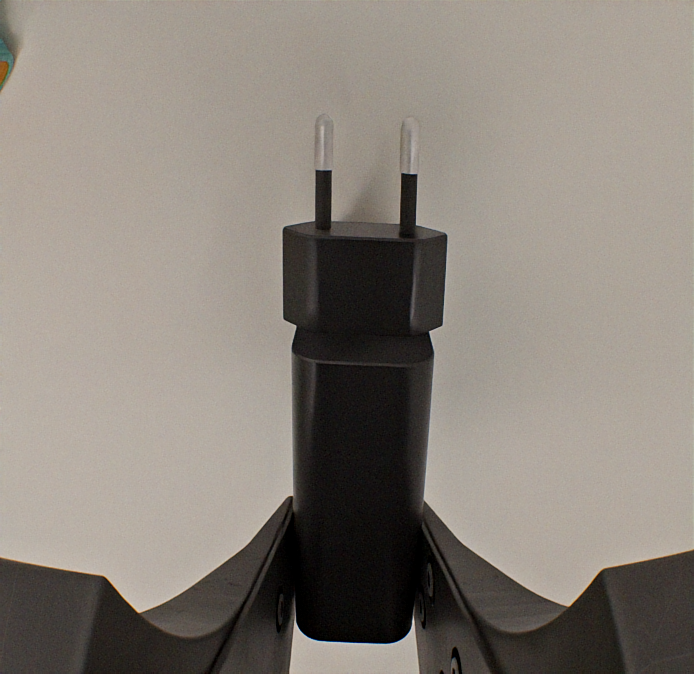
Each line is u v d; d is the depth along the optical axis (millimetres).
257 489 216
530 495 212
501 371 199
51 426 215
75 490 222
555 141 177
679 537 217
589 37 167
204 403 208
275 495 217
